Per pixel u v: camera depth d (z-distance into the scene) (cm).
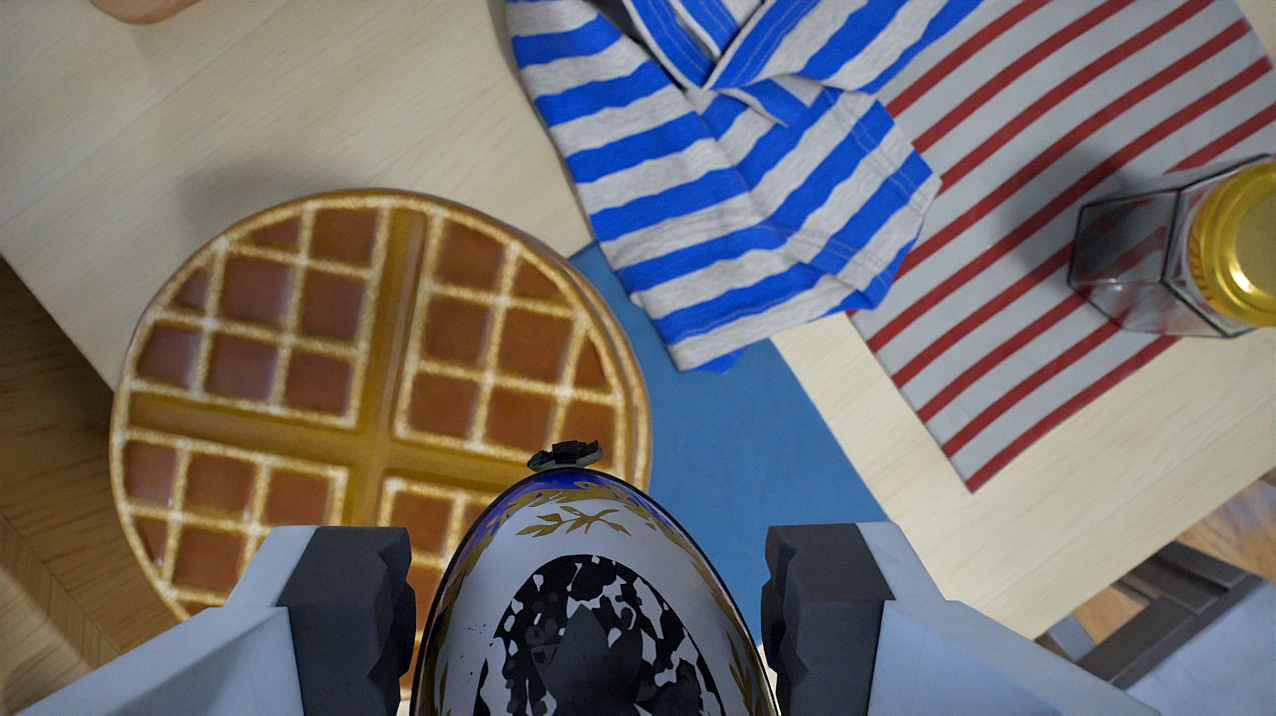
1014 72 43.1
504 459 29.4
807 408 44.3
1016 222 43.8
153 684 7.3
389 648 9.5
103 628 38.8
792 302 42.9
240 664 8.1
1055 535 45.3
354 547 9.5
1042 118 43.4
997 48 43.0
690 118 40.9
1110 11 43.0
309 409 29.1
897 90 43.1
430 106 42.8
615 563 9.4
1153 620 54.9
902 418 44.6
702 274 43.0
